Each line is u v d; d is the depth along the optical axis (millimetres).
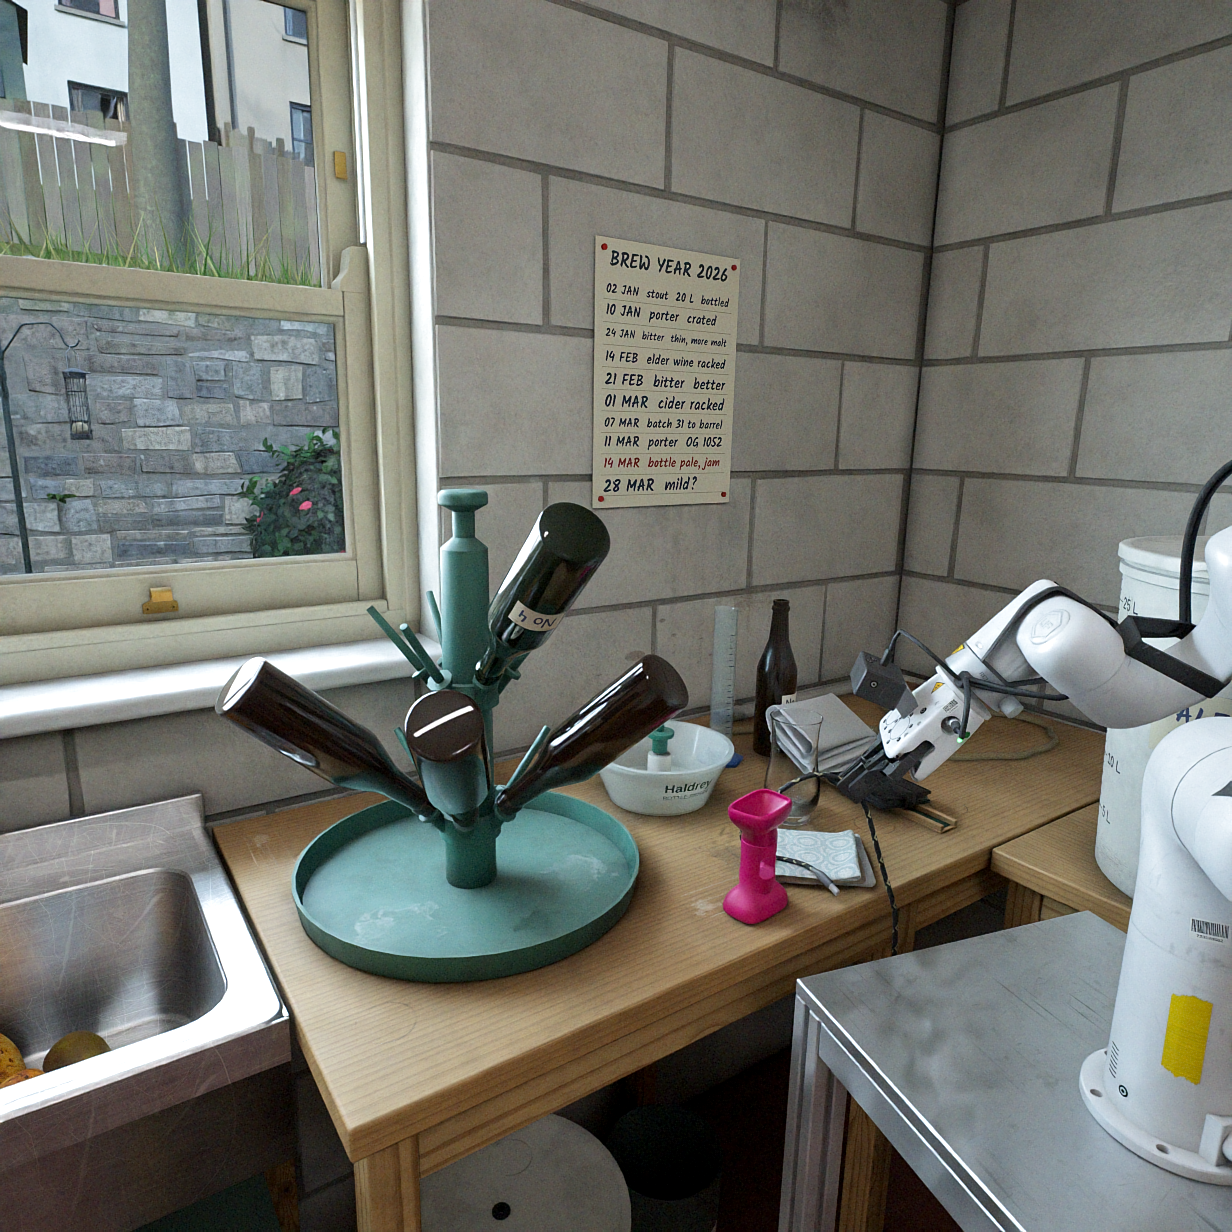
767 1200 1603
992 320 1650
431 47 1115
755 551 1625
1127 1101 628
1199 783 543
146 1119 717
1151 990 604
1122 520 1492
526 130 1209
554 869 1021
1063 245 1524
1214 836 508
